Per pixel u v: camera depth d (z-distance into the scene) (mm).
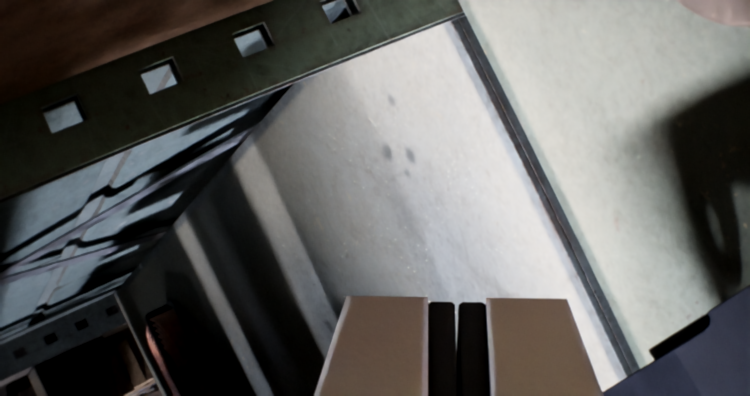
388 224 608
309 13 445
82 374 1386
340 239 671
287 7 443
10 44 342
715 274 395
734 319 286
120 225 942
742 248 378
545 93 441
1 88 378
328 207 668
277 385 896
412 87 528
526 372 81
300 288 763
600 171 430
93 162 413
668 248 413
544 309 86
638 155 407
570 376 80
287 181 707
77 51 381
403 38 466
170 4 382
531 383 80
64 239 798
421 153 546
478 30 463
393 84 542
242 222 811
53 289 1174
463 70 485
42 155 399
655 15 370
